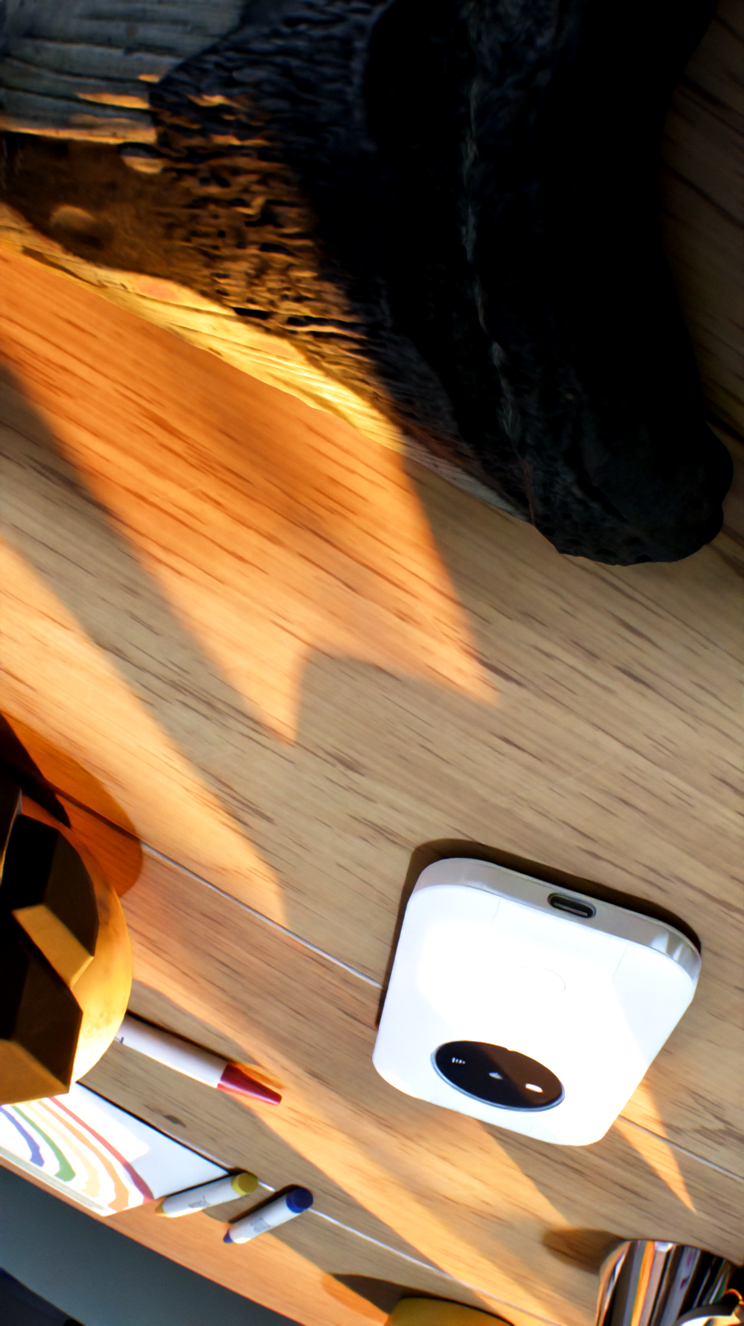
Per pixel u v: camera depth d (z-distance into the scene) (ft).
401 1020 0.922
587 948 0.780
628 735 0.697
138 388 0.652
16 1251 2.430
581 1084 0.894
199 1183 1.469
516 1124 0.973
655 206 0.489
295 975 1.011
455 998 0.867
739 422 0.543
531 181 0.418
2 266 0.626
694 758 0.691
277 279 0.507
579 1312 1.382
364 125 0.439
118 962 0.874
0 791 0.273
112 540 0.737
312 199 0.471
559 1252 1.256
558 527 0.550
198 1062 1.159
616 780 0.725
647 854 0.760
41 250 0.565
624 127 0.411
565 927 0.779
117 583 0.762
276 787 0.843
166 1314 2.545
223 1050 1.164
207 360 0.624
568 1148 1.068
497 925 0.793
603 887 0.796
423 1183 1.232
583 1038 0.848
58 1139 1.556
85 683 0.842
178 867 0.961
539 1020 0.850
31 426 0.697
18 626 0.826
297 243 0.489
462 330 0.492
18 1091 0.260
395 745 0.772
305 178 0.467
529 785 0.754
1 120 0.509
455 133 0.433
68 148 0.502
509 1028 0.871
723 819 0.716
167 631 0.775
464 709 0.729
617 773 0.721
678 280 0.508
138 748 0.870
